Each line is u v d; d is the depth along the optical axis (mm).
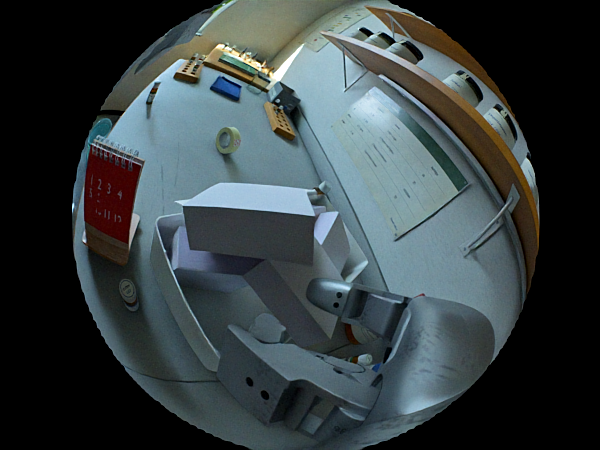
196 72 484
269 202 152
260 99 739
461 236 344
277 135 629
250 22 921
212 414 121
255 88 793
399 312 95
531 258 122
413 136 453
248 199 154
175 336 167
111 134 200
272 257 144
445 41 238
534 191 117
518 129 181
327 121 699
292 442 132
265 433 133
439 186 393
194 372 153
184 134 346
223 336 208
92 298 93
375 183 520
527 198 115
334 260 338
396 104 497
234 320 231
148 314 158
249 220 134
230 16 781
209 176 341
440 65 377
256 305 267
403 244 443
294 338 175
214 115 456
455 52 257
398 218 459
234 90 622
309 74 858
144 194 229
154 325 156
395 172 482
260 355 51
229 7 649
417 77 267
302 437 149
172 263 156
